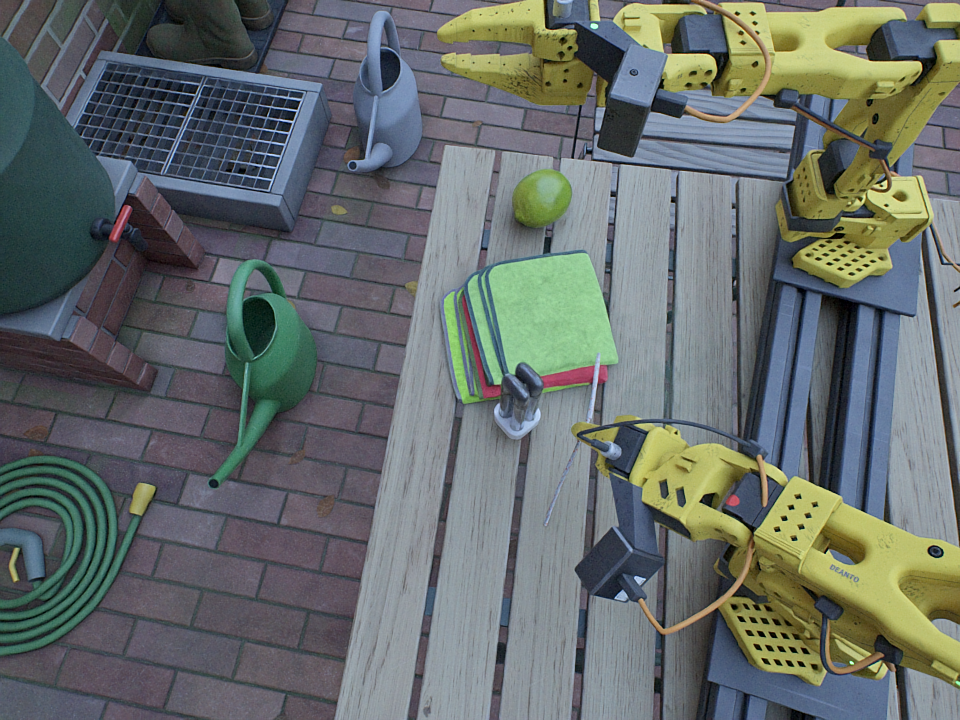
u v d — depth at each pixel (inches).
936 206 27.88
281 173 56.38
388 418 52.92
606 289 57.24
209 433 52.43
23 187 35.38
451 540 22.83
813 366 25.21
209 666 46.21
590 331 24.78
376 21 52.78
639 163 38.93
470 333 25.12
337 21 68.73
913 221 22.53
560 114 64.49
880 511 21.64
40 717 45.02
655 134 39.65
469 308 25.21
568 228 27.48
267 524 49.99
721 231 27.43
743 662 19.76
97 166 42.67
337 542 49.34
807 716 19.81
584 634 22.24
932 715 20.85
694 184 28.30
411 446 24.06
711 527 15.74
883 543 13.94
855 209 22.55
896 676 21.77
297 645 46.77
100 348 46.20
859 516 14.48
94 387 53.84
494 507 23.25
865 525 14.31
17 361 52.26
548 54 15.56
